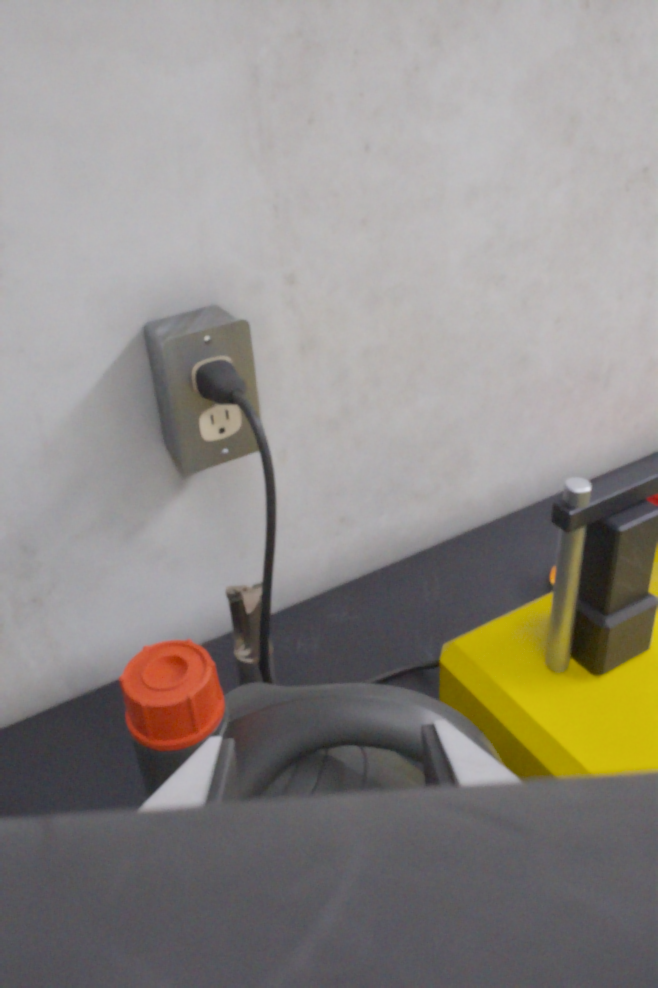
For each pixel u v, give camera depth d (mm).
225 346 627
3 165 543
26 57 523
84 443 658
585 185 801
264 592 626
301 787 401
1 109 529
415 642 787
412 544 902
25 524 663
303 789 401
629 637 560
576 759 513
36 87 533
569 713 543
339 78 631
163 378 633
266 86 606
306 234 675
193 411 638
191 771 123
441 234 742
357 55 631
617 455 1017
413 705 385
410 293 753
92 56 541
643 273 897
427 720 382
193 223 624
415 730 378
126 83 559
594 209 821
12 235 565
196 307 655
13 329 592
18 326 593
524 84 716
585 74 744
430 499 885
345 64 629
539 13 693
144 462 692
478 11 665
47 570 691
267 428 740
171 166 598
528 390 887
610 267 868
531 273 816
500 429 892
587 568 546
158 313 641
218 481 738
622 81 768
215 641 806
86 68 543
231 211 635
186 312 650
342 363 749
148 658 407
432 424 838
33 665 725
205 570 775
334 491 812
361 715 381
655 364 976
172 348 606
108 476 681
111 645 758
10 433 624
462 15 659
